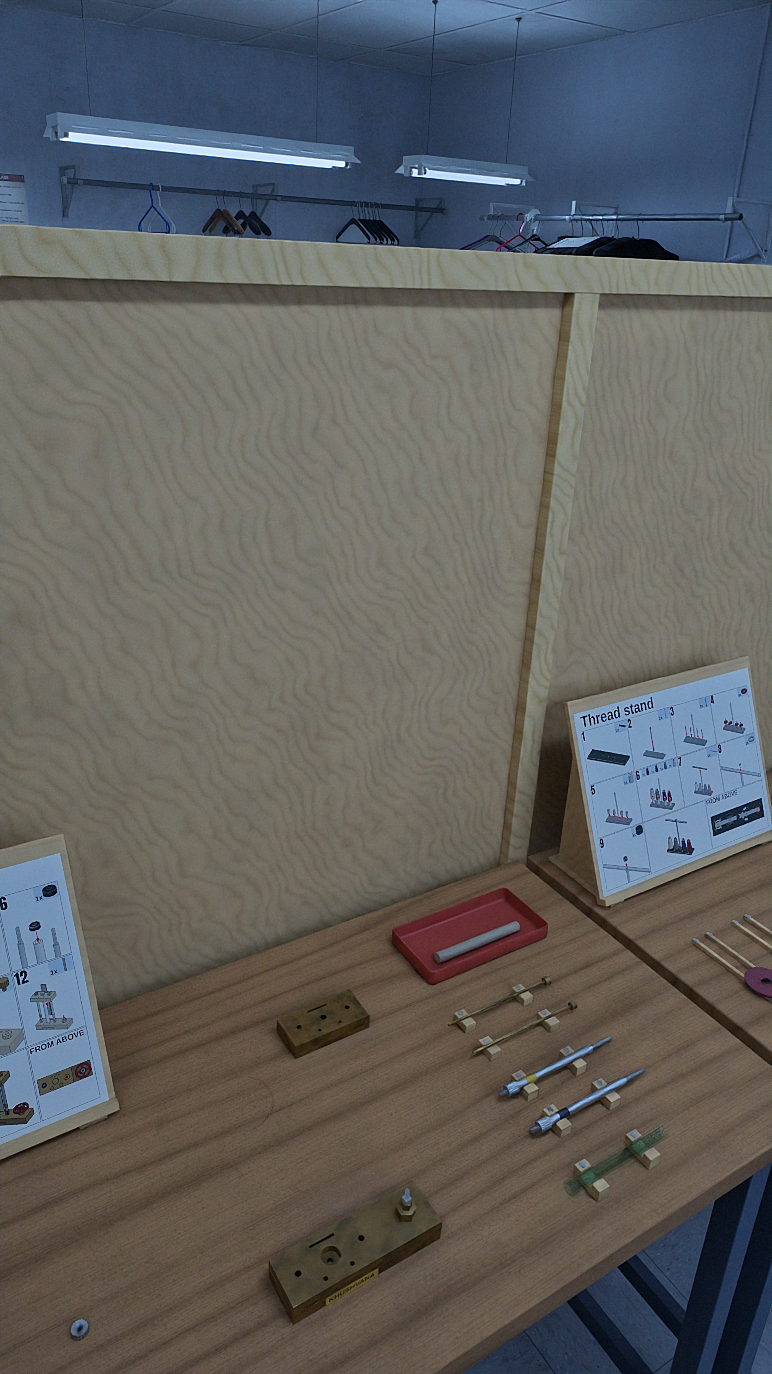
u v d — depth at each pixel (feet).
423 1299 3.096
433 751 4.837
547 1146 3.645
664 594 5.349
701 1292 4.382
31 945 3.562
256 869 4.500
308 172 18.117
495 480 4.394
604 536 4.917
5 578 3.374
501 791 5.234
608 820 5.034
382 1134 3.659
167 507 3.595
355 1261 3.112
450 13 13.830
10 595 3.405
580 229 16.083
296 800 4.473
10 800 3.700
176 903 4.321
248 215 17.003
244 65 16.833
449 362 4.023
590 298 4.209
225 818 4.289
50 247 3.001
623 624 5.258
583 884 5.155
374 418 3.930
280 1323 3.008
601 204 15.104
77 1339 2.932
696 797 5.373
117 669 3.734
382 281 3.646
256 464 3.724
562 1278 3.181
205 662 3.933
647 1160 3.568
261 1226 3.297
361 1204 3.389
